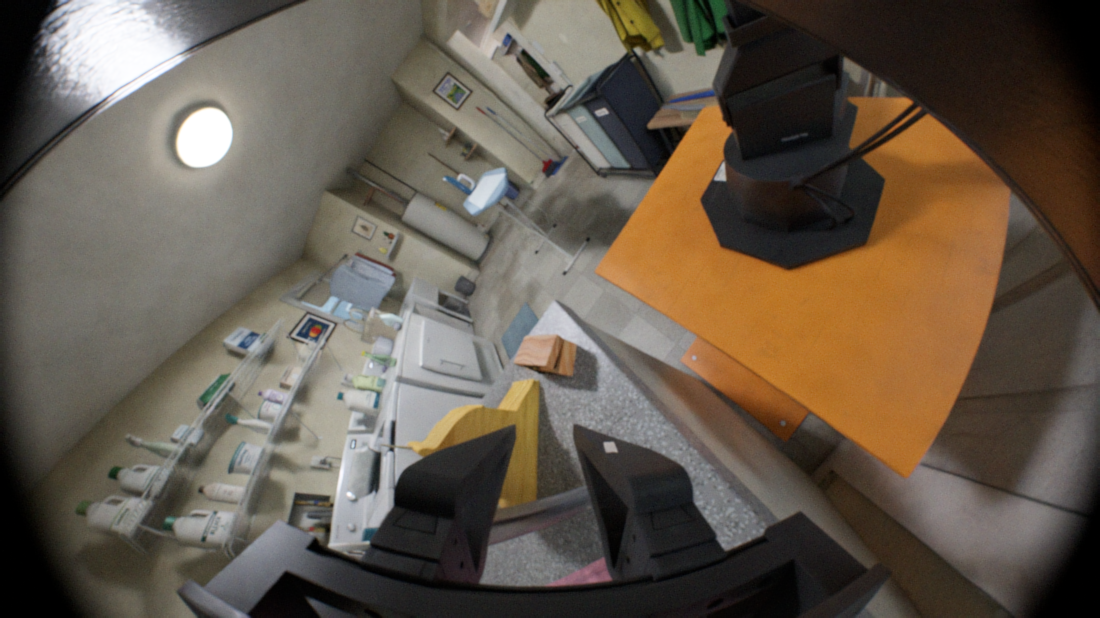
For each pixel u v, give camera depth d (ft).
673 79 3.234
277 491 2.023
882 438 0.259
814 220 0.522
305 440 3.051
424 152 9.743
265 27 1.235
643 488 0.165
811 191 0.444
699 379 2.859
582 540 0.535
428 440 0.642
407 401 3.376
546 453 0.791
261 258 4.224
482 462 0.220
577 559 0.508
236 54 1.130
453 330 6.207
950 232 0.221
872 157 0.414
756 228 0.687
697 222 0.918
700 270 0.833
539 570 0.556
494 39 10.835
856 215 0.429
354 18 2.550
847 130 0.340
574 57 4.050
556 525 0.616
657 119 3.544
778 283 0.599
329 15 2.018
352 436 3.492
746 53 0.314
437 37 5.286
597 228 5.925
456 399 4.215
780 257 0.595
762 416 2.068
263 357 3.317
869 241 0.403
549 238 7.528
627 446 0.258
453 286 10.937
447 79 6.616
